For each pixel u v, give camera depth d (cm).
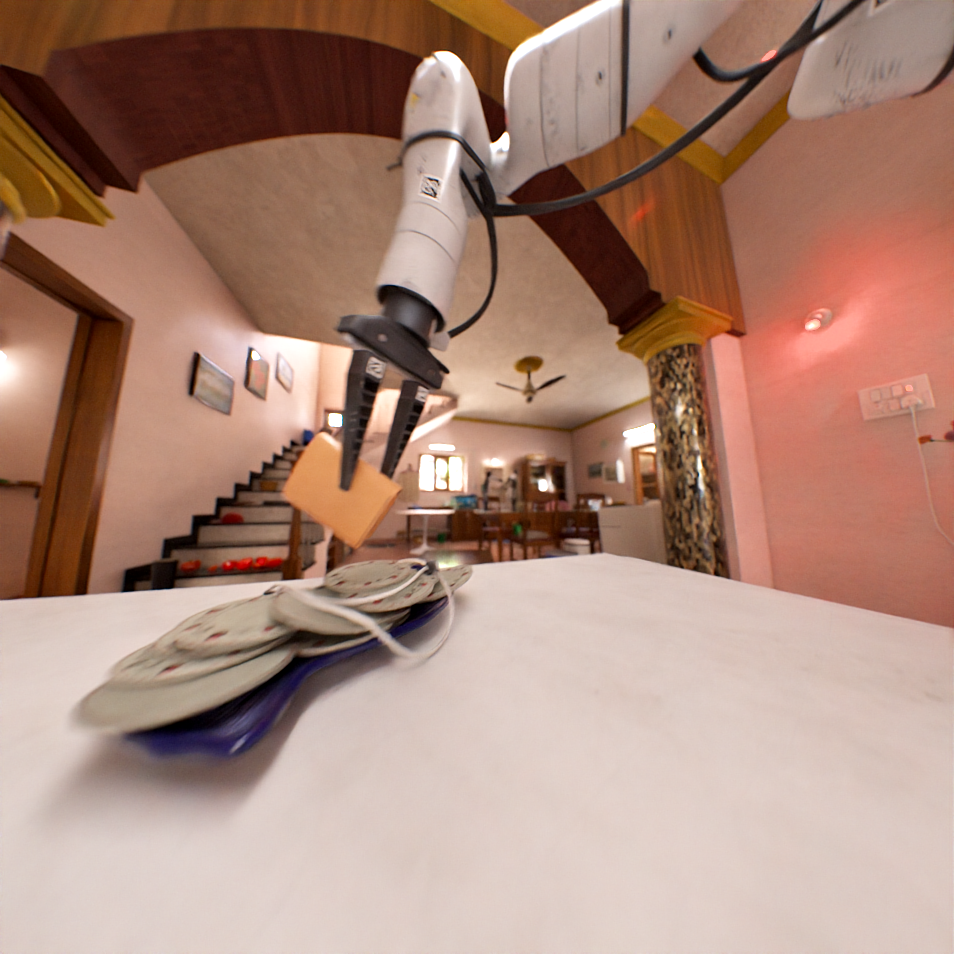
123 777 12.4
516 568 54.6
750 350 142.8
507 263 221.9
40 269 115.3
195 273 204.6
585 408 567.0
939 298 89.2
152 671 14.5
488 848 10.0
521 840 10.2
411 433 27.8
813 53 15.0
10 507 188.9
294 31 78.1
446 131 19.9
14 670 20.1
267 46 77.8
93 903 8.2
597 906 8.4
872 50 13.2
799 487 123.1
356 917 8.2
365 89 96.7
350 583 26.1
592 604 34.9
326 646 18.9
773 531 131.5
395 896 8.7
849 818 10.4
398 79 96.8
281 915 8.2
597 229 121.8
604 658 22.7
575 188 115.3
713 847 9.8
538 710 17.0
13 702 16.8
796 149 125.1
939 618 87.4
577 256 135.7
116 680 13.7
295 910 8.3
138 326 161.3
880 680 18.7
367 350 21.0
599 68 16.7
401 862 9.6
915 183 93.5
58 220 119.0
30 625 27.8
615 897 8.6
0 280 178.4
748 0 99.4
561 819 10.9
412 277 21.3
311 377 489.4
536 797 11.8
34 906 8.0
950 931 7.2
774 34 107.1
